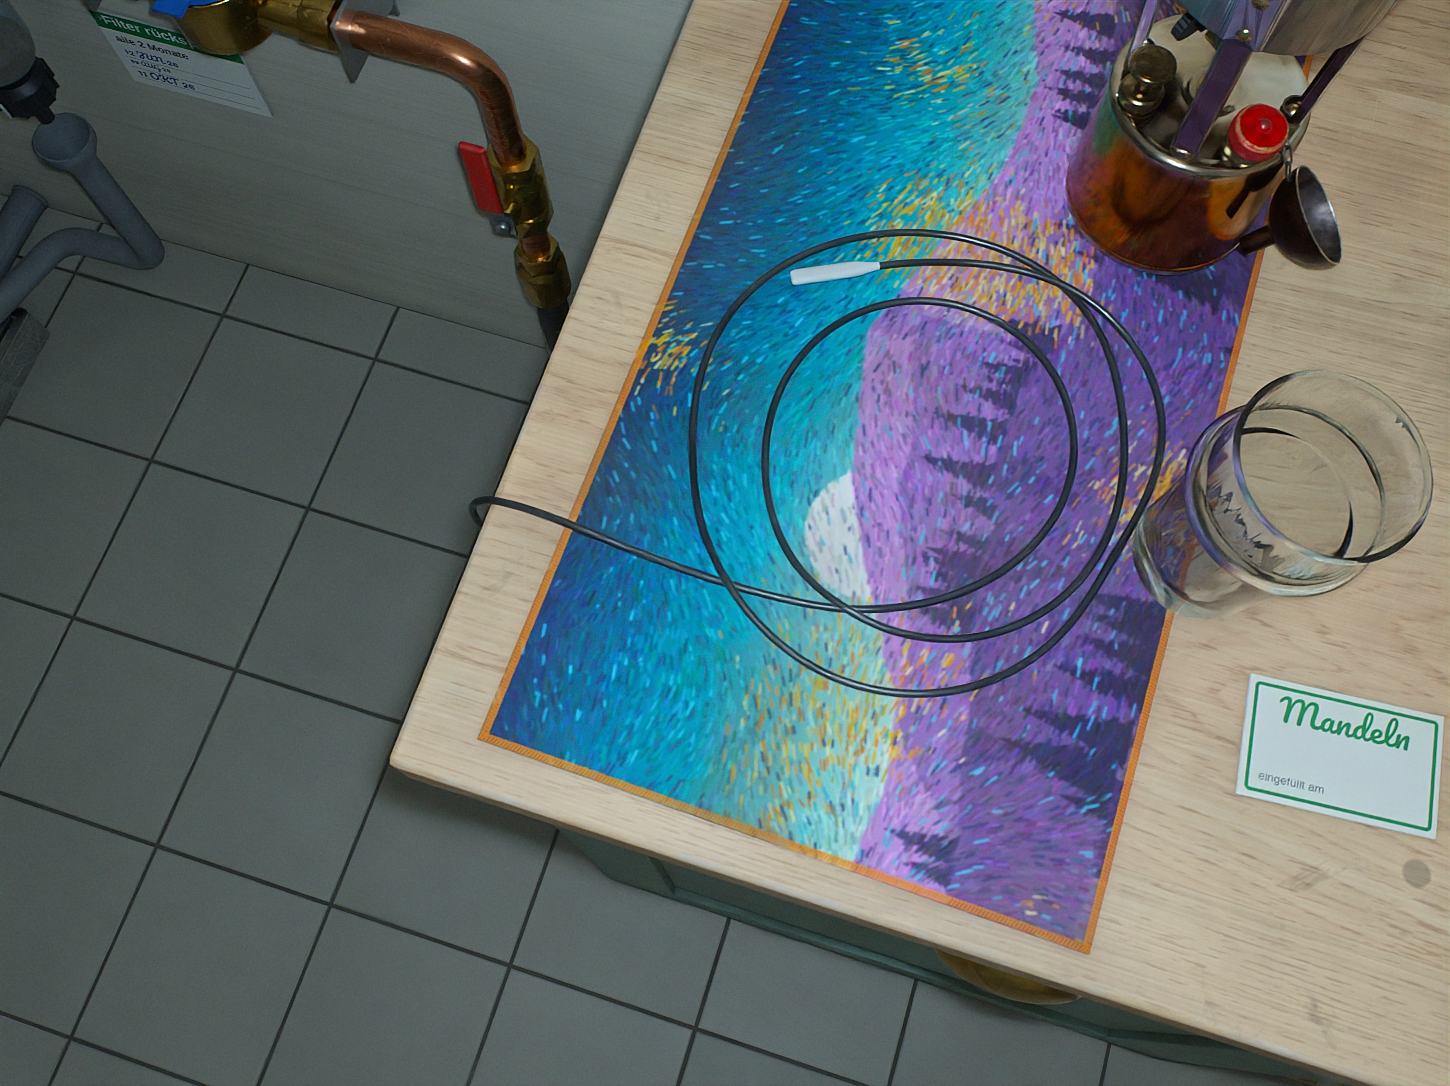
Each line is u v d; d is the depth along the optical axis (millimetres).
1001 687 586
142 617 1503
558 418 635
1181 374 635
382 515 1540
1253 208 613
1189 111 550
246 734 1458
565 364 645
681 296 652
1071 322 645
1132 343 636
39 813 1432
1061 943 550
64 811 1433
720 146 685
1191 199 593
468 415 1581
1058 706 583
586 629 597
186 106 1334
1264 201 619
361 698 1469
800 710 584
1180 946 553
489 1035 1353
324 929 1389
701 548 609
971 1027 1350
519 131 1066
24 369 1593
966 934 555
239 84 1254
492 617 603
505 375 1598
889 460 623
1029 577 603
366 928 1389
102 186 1395
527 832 1419
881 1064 1339
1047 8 707
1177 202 597
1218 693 588
